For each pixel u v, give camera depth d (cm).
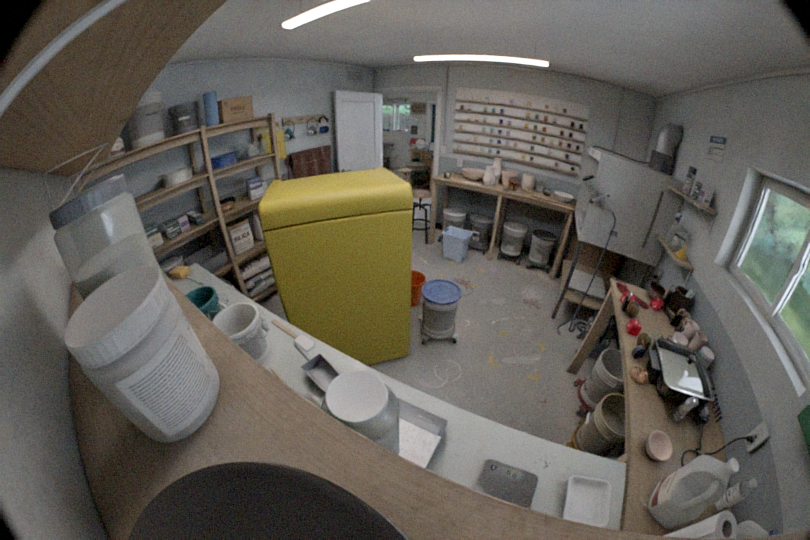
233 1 65.9
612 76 168.4
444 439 72.1
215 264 195.5
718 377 70.0
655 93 159.3
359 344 186.8
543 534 10.5
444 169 359.3
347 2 72.3
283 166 264.0
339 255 145.5
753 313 55.5
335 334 174.5
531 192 293.5
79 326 8.3
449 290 210.3
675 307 114.8
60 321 17.7
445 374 198.5
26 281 10.3
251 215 249.7
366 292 165.1
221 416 16.0
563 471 60.5
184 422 13.4
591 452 124.7
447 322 211.4
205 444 13.9
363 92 307.4
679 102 127.1
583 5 69.0
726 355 68.6
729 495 29.1
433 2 101.9
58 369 12.3
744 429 42.2
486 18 117.9
